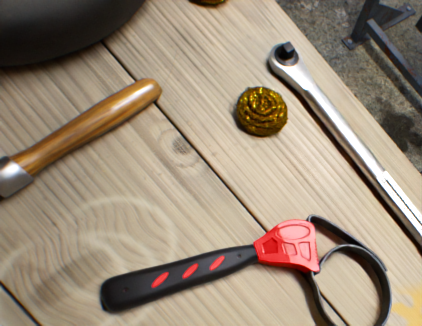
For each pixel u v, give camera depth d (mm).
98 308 368
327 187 477
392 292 473
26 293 352
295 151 474
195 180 426
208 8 480
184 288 385
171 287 377
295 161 471
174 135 430
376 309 461
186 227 411
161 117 429
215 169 436
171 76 444
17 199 367
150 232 398
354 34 1594
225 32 480
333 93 512
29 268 357
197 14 473
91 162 395
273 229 412
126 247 388
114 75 423
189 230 411
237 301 411
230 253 402
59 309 357
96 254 378
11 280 351
